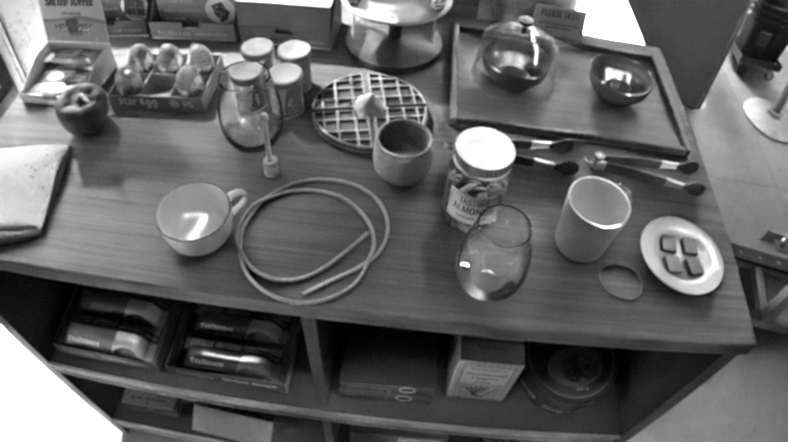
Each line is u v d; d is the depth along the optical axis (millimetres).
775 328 1636
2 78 2148
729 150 2206
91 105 759
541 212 749
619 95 850
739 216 1970
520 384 1028
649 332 641
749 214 1980
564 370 983
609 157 793
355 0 849
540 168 801
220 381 1006
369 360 973
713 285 673
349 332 1004
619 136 826
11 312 874
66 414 1391
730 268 705
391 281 671
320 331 797
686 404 1498
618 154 830
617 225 631
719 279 679
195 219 702
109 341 980
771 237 1661
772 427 1443
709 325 649
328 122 818
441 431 1007
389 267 684
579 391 958
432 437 1222
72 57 864
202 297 657
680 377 785
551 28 993
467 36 992
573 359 997
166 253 679
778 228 1944
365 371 960
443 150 812
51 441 1338
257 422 1227
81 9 832
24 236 670
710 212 768
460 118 830
